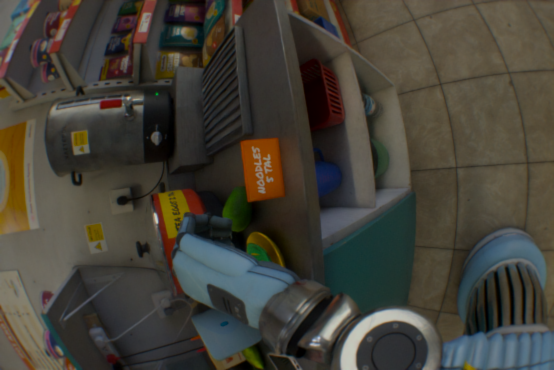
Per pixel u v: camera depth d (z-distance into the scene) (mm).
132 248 578
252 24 306
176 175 678
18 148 248
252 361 461
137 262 584
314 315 104
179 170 574
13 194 234
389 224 514
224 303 141
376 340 72
